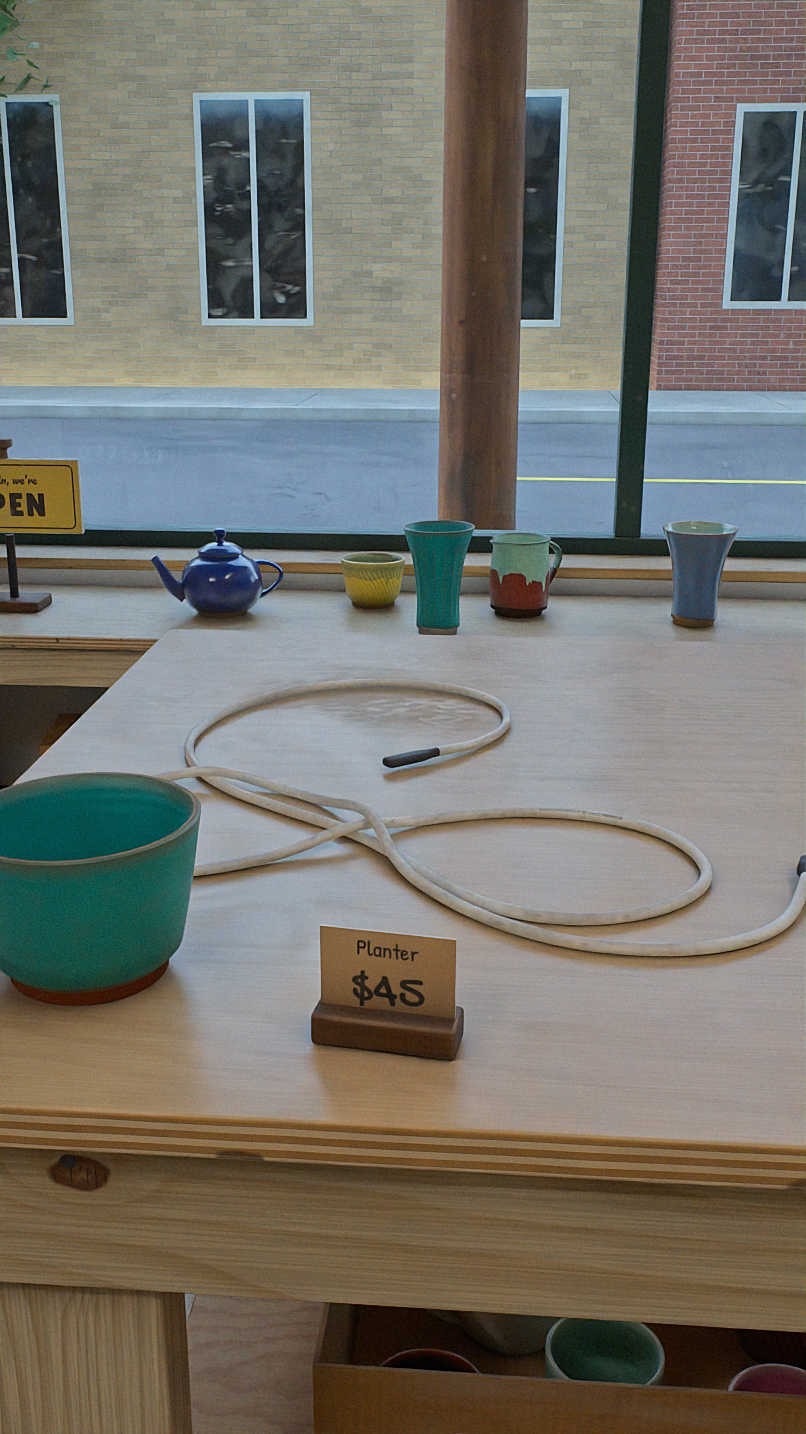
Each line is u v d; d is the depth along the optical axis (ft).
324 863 2.398
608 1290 1.813
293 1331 3.480
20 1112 1.691
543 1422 2.667
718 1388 3.277
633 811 2.636
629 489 8.617
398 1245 1.821
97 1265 1.874
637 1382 3.001
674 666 3.634
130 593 8.412
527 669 3.604
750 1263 1.781
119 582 8.635
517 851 2.450
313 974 2.013
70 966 1.869
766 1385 3.049
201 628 7.563
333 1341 2.918
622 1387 2.626
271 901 2.250
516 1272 1.817
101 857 1.810
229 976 2.007
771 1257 1.775
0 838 2.033
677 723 3.164
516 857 2.424
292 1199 1.813
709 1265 1.787
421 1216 1.803
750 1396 2.606
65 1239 1.865
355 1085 1.735
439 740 3.044
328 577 8.507
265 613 7.908
